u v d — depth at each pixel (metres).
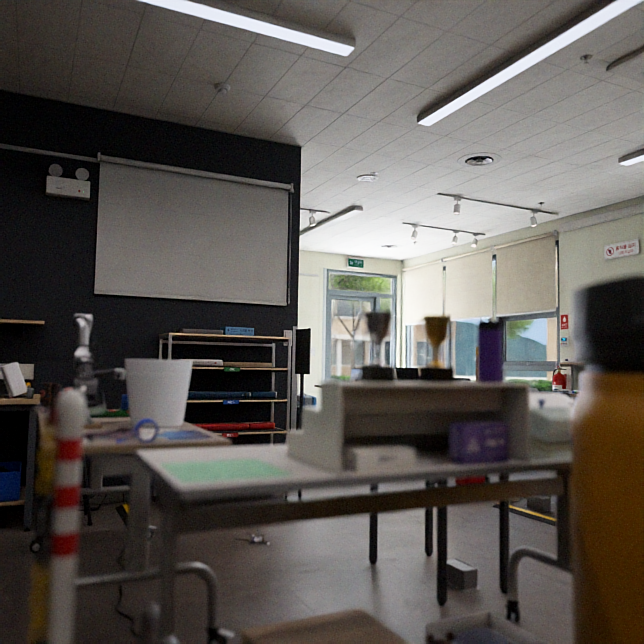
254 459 1.675
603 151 4.976
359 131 4.646
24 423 3.991
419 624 2.304
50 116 4.168
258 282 4.743
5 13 3.148
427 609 2.448
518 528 3.717
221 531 3.532
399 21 3.156
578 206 6.663
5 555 3.028
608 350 1.301
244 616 2.348
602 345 1.323
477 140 4.786
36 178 4.107
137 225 4.366
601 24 3.150
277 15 3.122
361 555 3.131
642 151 4.918
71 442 1.297
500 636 2.154
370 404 1.615
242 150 4.768
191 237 4.533
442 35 3.282
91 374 2.280
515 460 1.749
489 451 1.689
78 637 2.144
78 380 2.206
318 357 9.488
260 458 1.701
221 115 4.393
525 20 3.127
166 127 4.515
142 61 3.625
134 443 1.966
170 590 1.506
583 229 6.883
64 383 4.111
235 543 3.301
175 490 1.295
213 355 4.573
